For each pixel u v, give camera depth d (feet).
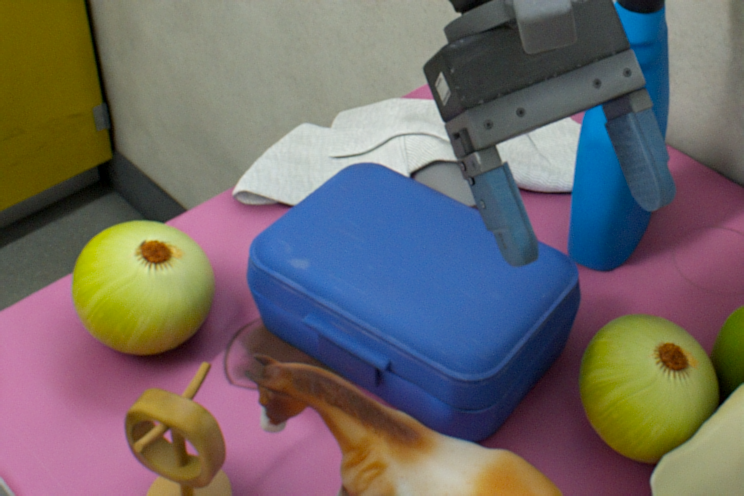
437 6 3.941
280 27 4.721
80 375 2.576
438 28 3.984
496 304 2.497
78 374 2.577
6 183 5.991
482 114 1.870
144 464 2.235
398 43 4.184
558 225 3.076
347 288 2.510
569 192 3.190
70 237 6.331
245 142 5.332
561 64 1.926
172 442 2.206
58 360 2.606
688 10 3.168
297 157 3.199
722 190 3.236
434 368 2.375
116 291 2.492
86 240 6.320
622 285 2.907
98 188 6.673
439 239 2.654
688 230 3.090
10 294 5.964
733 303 2.878
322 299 2.504
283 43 4.752
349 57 4.446
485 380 2.360
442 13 3.937
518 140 3.331
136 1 5.570
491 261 2.605
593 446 2.500
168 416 2.132
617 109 2.031
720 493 2.319
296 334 2.618
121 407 2.511
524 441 2.500
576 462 2.464
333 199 2.745
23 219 6.426
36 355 2.614
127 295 2.493
